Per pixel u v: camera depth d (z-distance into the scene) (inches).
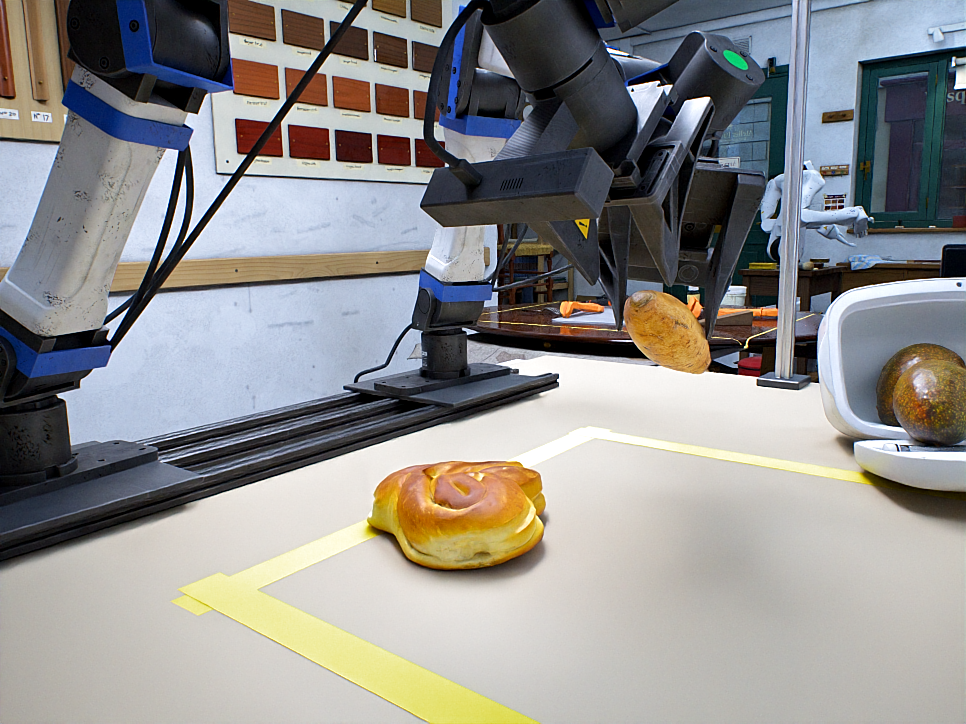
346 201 91.68
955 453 24.71
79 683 15.68
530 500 22.19
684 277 27.71
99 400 71.74
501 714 14.41
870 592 18.96
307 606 18.75
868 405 32.91
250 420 34.59
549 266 195.57
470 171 17.48
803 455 30.35
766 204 201.48
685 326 22.17
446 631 17.46
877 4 206.24
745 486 26.85
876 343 33.47
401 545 21.35
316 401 38.13
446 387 39.48
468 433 34.52
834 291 168.85
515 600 18.87
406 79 96.59
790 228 42.24
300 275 86.79
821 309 226.33
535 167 16.75
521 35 17.16
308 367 89.70
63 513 22.45
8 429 23.62
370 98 92.47
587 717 14.30
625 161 18.47
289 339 87.31
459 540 20.15
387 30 93.50
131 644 17.14
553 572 20.37
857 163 219.18
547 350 63.00
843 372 33.36
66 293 22.43
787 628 17.34
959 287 30.44
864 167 217.75
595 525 23.55
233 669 16.08
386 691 15.20
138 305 24.41
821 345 30.48
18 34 63.45
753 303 239.61
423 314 39.18
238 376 82.74
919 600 18.52
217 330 80.33
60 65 66.08
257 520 24.45
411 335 102.06
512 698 14.92
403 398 37.92
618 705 14.64
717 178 22.60
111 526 24.16
